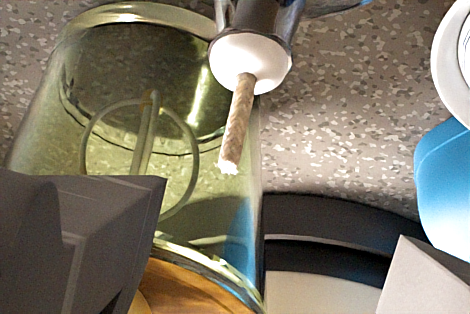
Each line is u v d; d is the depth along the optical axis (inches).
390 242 22.79
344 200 23.05
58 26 19.98
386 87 20.26
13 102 21.78
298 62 20.00
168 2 19.21
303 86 20.48
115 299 5.16
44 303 3.52
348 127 21.24
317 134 21.50
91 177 5.17
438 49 15.37
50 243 3.36
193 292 17.11
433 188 20.58
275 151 22.05
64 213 4.23
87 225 4.13
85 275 4.12
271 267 22.85
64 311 3.90
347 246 22.60
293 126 21.40
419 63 19.68
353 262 22.94
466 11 14.92
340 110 20.89
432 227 20.76
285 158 22.19
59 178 4.92
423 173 20.95
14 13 19.84
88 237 3.97
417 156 21.24
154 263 16.64
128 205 4.74
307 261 22.84
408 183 22.37
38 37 20.26
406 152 21.62
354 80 20.21
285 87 20.56
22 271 3.10
